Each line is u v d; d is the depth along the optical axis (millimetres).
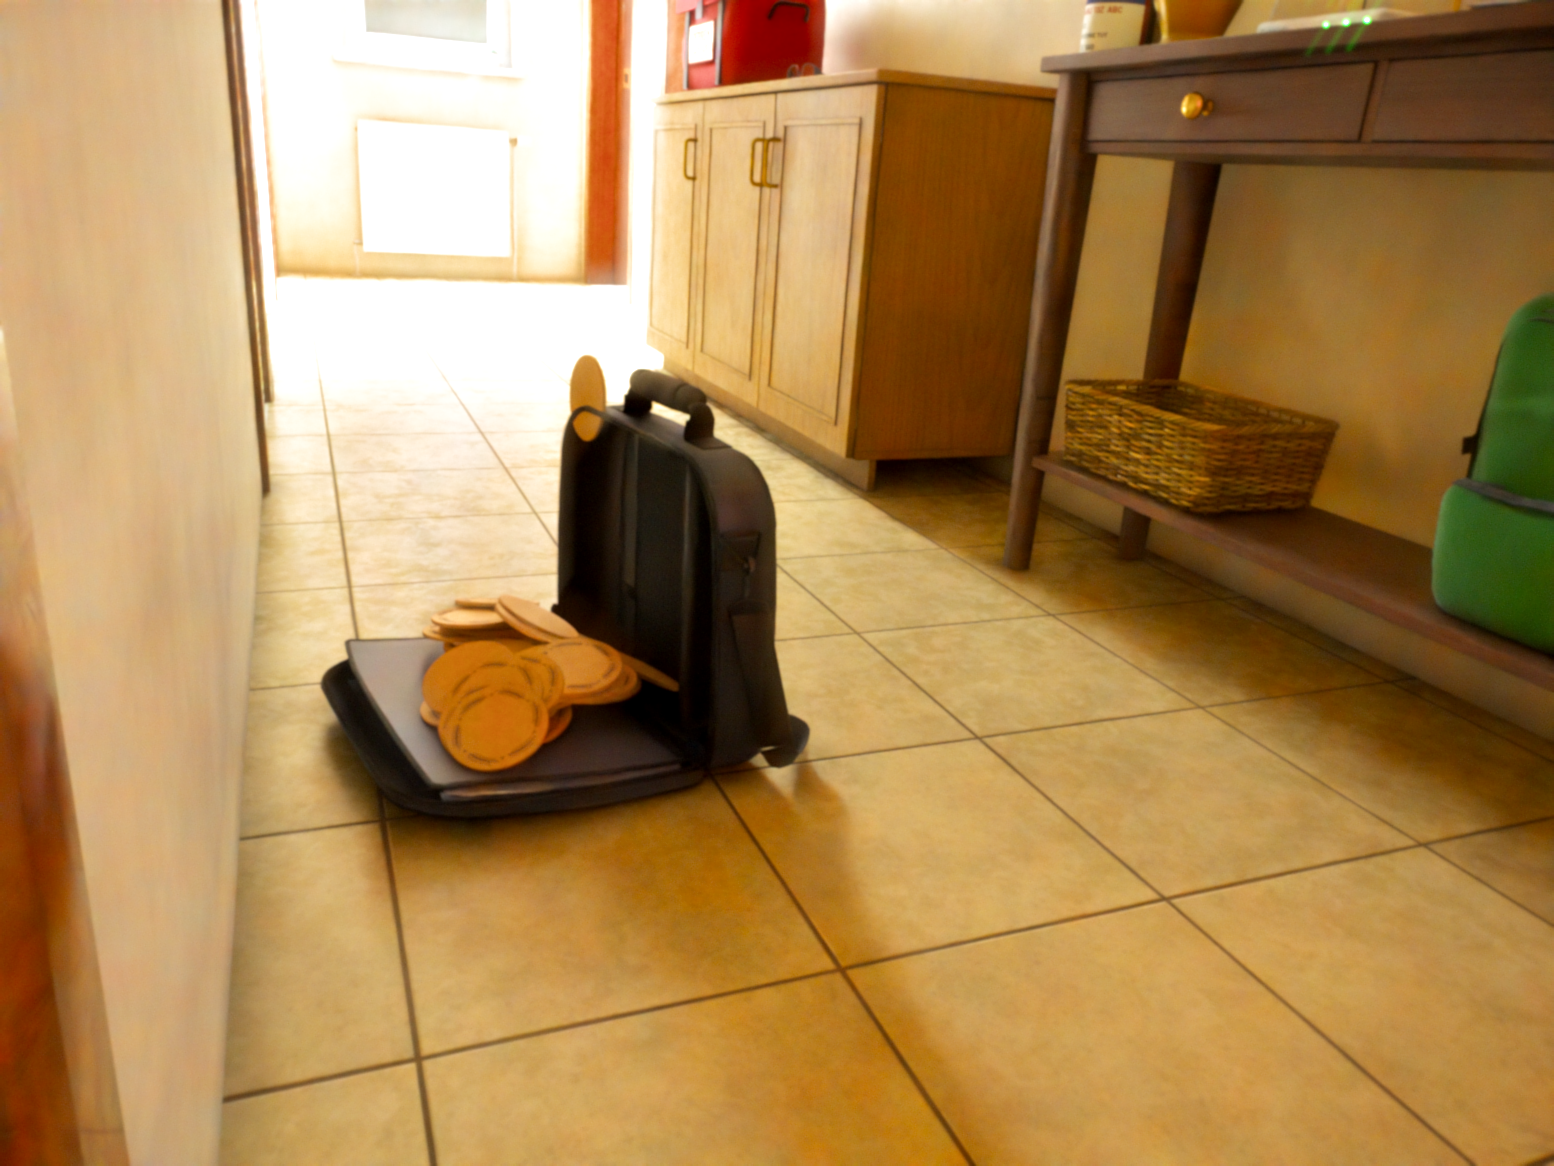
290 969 893
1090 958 971
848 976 928
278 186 5491
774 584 1167
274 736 1239
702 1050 840
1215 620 1782
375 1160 730
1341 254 1685
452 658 1211
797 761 1264
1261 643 1701
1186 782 1277
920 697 1443
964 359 2352
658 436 1213
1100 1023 895
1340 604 1727
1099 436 1748
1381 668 1638
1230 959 982
